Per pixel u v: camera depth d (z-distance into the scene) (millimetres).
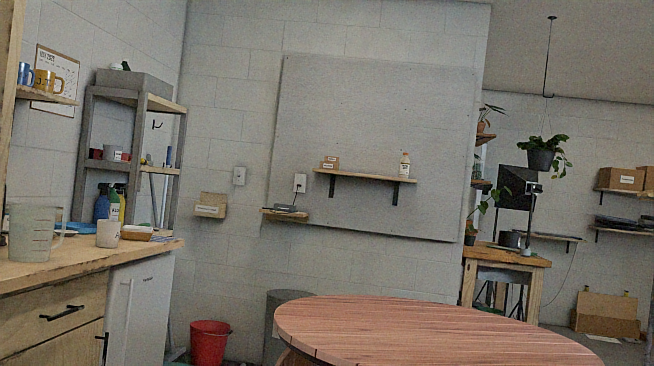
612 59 4395
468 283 3542
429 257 3513
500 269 3608
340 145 3527
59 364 1639
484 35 3487
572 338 5468
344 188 3522
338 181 3526
